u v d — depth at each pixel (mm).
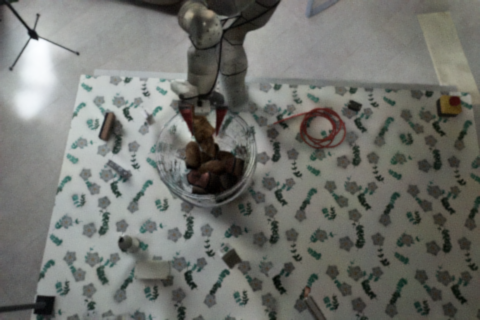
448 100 1467
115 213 1381
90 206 1389
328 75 2439
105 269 1319
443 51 2492
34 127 2320
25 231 2122
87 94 1532
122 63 2463
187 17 818
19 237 2112
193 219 1374
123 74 1565
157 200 1396
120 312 1275
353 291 1298
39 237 2112
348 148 1462
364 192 1407
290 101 1524
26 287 2029
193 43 842
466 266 1325
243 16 1069
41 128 2318
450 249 1343
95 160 1444
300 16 2581
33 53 2485
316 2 2618
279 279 1310
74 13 2585
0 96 2386
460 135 1480
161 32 2538
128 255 1334
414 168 1437
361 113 1508
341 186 1414
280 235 1357
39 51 2490
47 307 1269
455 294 1296
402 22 2568
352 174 1429
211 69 908
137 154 1452
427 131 1485
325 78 2432
